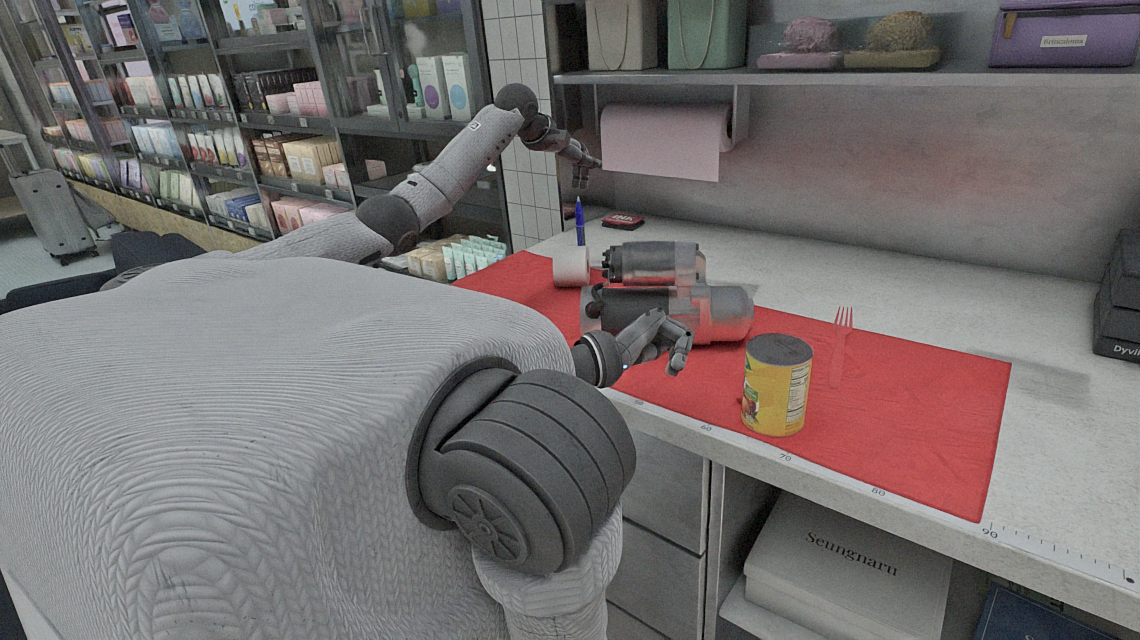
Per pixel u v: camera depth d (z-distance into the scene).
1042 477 0.611
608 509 0.359
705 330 0.854
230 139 3.192
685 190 1.423
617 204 1.569
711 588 0.908
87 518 0.279
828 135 1.171
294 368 0.350
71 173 5.406
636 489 0.895
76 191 4.497
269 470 0.285
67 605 0.332
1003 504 0.583
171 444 0.282
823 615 0.858
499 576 0.373
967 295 0.989
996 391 0.746
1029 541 0.540
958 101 1.015
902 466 0.640
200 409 0.304
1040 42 0.808
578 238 1.152
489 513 0.330
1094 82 0.745
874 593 0.838
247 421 0.300
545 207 1.769
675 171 1.257
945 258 1.128
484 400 0.365
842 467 0.644
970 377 0.777
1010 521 0.563
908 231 1.150
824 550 0.911
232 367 0.347
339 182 2.513
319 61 2.156
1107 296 0.817
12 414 0.340
